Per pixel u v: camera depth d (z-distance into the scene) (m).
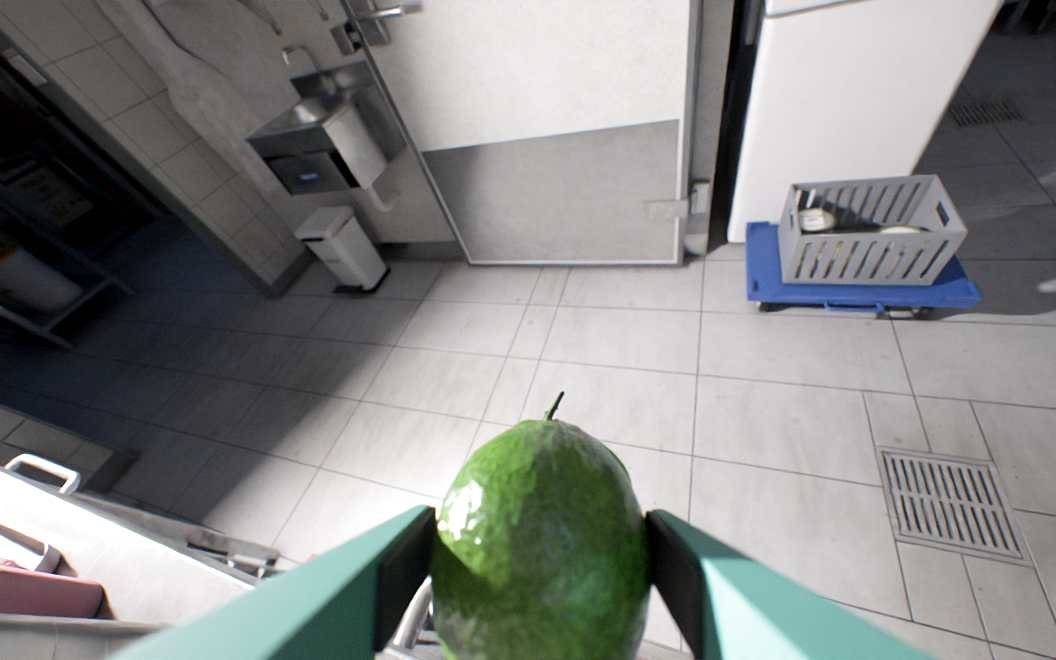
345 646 0.057
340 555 0.067
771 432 1.165
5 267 2.344
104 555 0.371
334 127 1.322
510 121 1.370
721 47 1.112
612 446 1.259
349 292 2.029
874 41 1.044
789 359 1.296
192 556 0.351
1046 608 0.812
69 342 2.655
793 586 0.058
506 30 1.155
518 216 1.691
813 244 1.159
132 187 3.665
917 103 1.120
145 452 1.784
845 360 1.247
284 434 1.643
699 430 1.222
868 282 1.207
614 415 1.325
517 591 0.069
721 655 0.060
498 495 0.079
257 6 1.352
